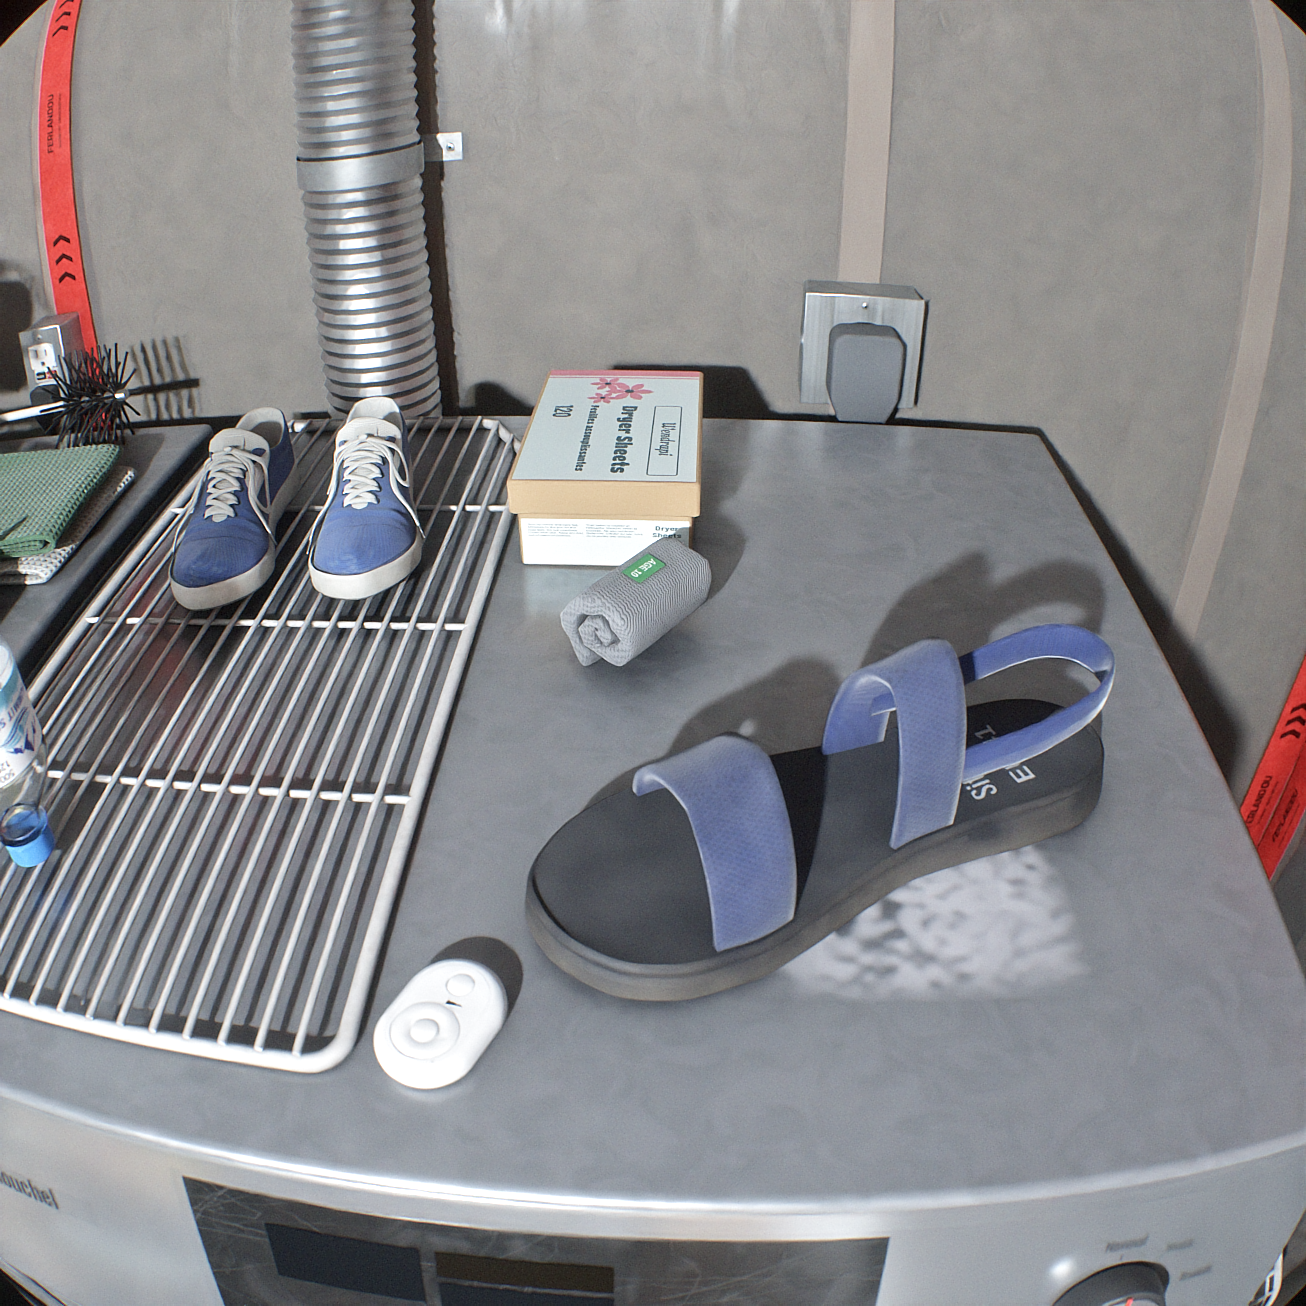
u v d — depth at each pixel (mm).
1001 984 403
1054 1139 343
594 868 428
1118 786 496
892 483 753
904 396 900
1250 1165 324
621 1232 333
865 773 472
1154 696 554
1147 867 451
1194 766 506
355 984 395
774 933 403
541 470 630
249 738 509
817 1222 330
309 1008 380
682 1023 392
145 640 594
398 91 725
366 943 412
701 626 606
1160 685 562
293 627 605
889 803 457
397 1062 362
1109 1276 325
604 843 440
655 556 574
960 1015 392
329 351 842
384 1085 366
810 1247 331
